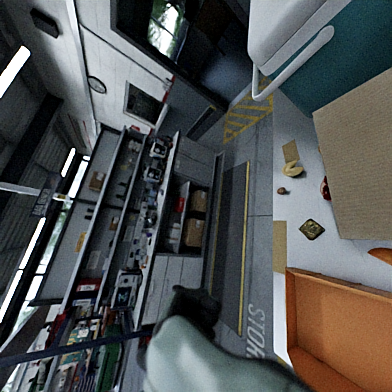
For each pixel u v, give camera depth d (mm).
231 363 76
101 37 1925
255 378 68
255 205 1623
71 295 1742
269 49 329
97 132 4056
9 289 3242
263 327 1222
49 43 2084
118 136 2323
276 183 547
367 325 289
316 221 409
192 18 4157
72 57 2223
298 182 479
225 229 1934
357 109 275
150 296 1549
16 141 2757
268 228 1417
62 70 2448
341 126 290
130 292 1670
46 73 2545
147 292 1565
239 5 1486
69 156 4201
